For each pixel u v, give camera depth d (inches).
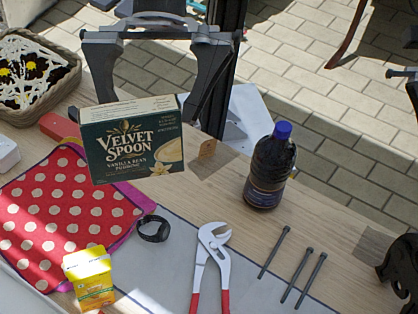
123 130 21.04
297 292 28.63
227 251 30.30
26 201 32.87
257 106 52.20
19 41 39.22
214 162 34.19
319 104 77.87
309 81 80.75
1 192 33.40
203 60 20.12
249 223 31.39
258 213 31.76
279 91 79.88
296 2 92.58
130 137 21.31
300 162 71.82
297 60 83.64
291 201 32.14
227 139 49.08
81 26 91.57
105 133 21.09
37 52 38.54
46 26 91.87
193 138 35.47
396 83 79.57
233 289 28.92
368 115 76.38
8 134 36.54
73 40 89.27
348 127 75.01
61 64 38.66
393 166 70.66
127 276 29.71
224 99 44.99
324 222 31.17
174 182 33.42
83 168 34.19
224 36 19.79
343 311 27.94
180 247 30.64
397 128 74.69
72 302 29.02
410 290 25.47
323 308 28.03
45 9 92.02
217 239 30.34
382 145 72.83
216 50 19.87
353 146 73.20
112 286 27.04
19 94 36.53
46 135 36.30
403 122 75.03
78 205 32.49
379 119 75.71
